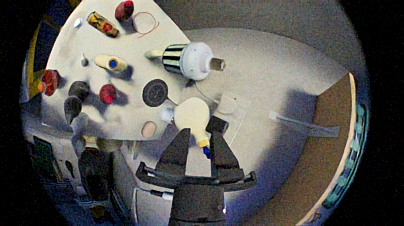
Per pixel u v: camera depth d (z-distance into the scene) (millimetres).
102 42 123
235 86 310
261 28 285
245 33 334
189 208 53
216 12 321
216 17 352
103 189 415
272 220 67
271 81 252
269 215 90
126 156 542
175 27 246
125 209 349
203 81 376
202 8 325
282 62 239
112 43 142
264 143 224
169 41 255
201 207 53
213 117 252
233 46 349
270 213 94
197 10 347
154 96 283
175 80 337
